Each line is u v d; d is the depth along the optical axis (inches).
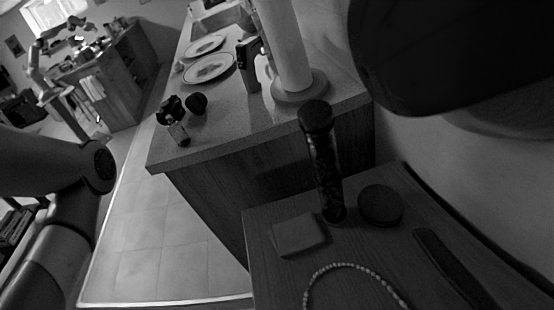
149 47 163.41
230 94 29.57
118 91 103.71
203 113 28.53
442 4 5.96
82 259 10.27
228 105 27.68
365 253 13.03
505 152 8.97
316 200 18.03
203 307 35.16
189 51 50.39
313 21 27.68
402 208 13.33
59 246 9.80
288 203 19.01
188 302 36.67
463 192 11.82
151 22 162.73
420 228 11.83
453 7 5.78
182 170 24.32
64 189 13.51
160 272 44.10
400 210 13.29
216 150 22.88
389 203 14.00
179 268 43.54
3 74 186.47
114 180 15.59
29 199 88.98
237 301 34.10
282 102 22.99
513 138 8.51
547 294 10.71
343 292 11.90
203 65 41.08
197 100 27.60
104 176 14.54
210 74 36.72
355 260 12.97
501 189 9.81
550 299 9.95
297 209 18.15
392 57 7.54
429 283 10.87
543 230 9.28
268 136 21.91
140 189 70.25
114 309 39.82
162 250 48.88
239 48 25.90
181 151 24.08
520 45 5.42
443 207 13.88
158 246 50.21
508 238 10.69
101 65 99.07
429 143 13.41
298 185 25.01
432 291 10.66
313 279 13.03
